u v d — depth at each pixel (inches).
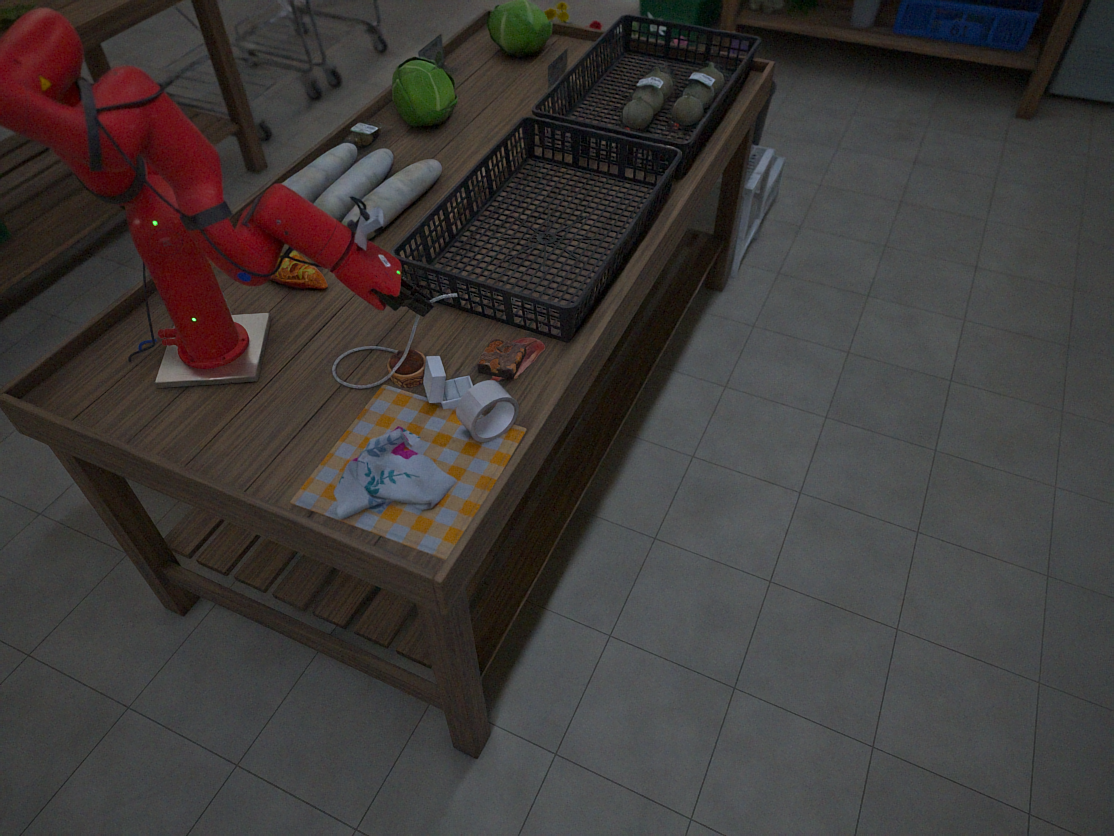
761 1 148.25
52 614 79.36
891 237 117.71
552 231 71.74
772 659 75.16
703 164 76.44
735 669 74.55
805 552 82.73
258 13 171.97
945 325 105.09
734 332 104.81
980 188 125.52
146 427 56.96
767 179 111.03
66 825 66.79
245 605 71.16
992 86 146.55
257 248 50.14
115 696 73.80
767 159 107.04
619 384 87.42
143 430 56.78
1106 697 72.64
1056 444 91.74
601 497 87.62
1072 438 92.29
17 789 68.73
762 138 136.46
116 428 56.93
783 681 73.76
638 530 84.74
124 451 54.11
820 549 82.95
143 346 62.48
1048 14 146.23
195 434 56.47
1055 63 131.62
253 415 57.60
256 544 84.26
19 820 67.14
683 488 88.28
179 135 45.58
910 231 118.58
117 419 57.49
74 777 69.24
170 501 88.09
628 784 68.04
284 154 135.04
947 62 153.04
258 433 56.47
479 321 63.93
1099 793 67.40
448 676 59.07
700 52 91.02
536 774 68.66
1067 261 113.29
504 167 75.94
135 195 50.26
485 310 64.80
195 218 47.29
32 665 75.93
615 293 65.98
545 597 79.68
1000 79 148.23
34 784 68.96
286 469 54.31
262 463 54.68
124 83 43.25
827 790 67.59
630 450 91.94
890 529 84.46
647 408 96.19
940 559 82.03
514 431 56.20
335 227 51.20
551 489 78.17
